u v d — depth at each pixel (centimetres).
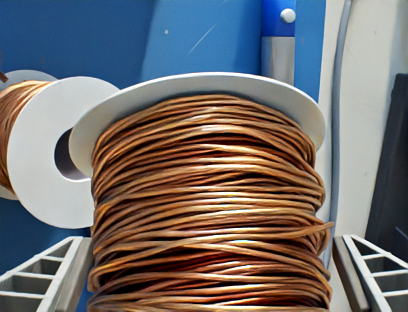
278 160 15.7
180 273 14.2
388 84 50.8
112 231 15.6
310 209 15.8
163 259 14.5
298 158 16.4
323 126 17.9
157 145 15.5
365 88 49.4
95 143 17.3
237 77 15.6
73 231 37.7
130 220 15.2
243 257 14.5
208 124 15.6
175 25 39.4
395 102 50.2
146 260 14.6
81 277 14.1
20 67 34.5
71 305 13.0
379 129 51.0
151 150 15.7
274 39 41.6
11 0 33.7
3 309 12.5
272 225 15.4
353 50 48.2
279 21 41.4
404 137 50.3
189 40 40.1
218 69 41.6
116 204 15.7
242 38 42.2
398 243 50.8
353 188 50.3
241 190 15.0
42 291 13.3
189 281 14.2
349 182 49.9
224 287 14.0
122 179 15.9
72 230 37.6
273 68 41.9
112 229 15.5
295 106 16.9
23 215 35.8
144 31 38.3
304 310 14.2
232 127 15.5
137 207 15.2
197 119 15.4
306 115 17.3
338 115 47.5
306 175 16.2
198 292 14.0
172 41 39.4
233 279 14.0
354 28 47.9
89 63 36.7
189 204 14.7
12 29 34.0
